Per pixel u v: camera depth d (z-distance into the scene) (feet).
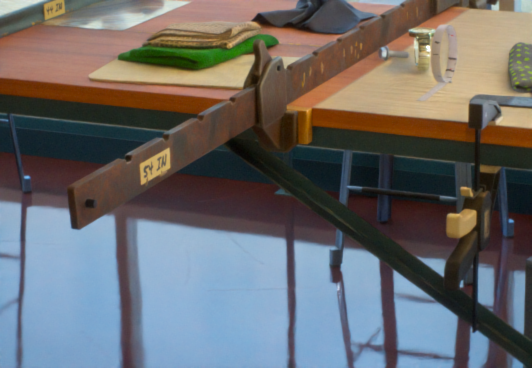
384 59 7.811
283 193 16.881
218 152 17.420
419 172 16.469
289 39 8.334
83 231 15.937
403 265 7.207
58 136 18.259
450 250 15.171
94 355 13.027
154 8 9.168
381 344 13.102
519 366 12.627
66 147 18.257
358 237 7.229
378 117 6.903
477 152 6.579
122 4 9.301
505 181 15.213
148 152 5.929
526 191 16.030
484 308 7.106
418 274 7.195
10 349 13.184
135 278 14.664
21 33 8.630
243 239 15.601
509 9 15.588
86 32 8.615
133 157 5.828
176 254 15.244
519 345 7.087
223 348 13.100
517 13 8.799
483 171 6.757
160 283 14.529
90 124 18.039
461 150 6.813
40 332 13.510
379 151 6.979
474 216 6.556
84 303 14.110
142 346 13.178
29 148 18.483
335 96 7.184
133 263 15.039
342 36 7.628
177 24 8.227
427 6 8.666
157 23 8.793
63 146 18.271
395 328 13.412
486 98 7.043
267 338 13.275
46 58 8.052
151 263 15.027
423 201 16.547
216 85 7.392
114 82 7.545
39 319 13.784
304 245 15.398
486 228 6.683
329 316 13.694
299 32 8.490
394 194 14.365
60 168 17.993
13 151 18.593
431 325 13.455
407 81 7.413
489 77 7.448
